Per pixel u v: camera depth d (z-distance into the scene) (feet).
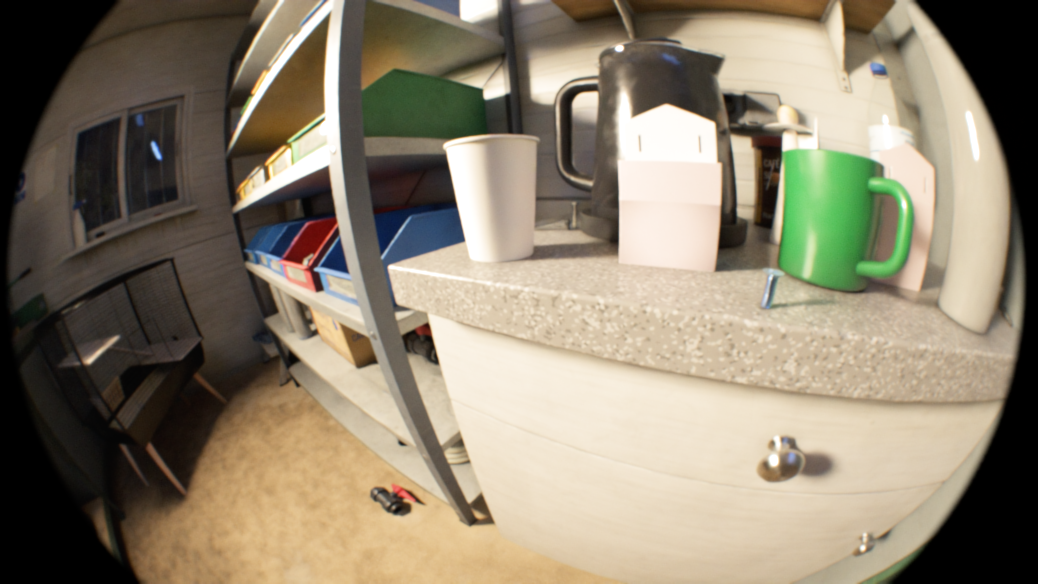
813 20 0.571
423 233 1.623
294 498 2.157
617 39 1.341
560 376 0.726
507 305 0.598
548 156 1.932
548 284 0.564
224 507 1.628
